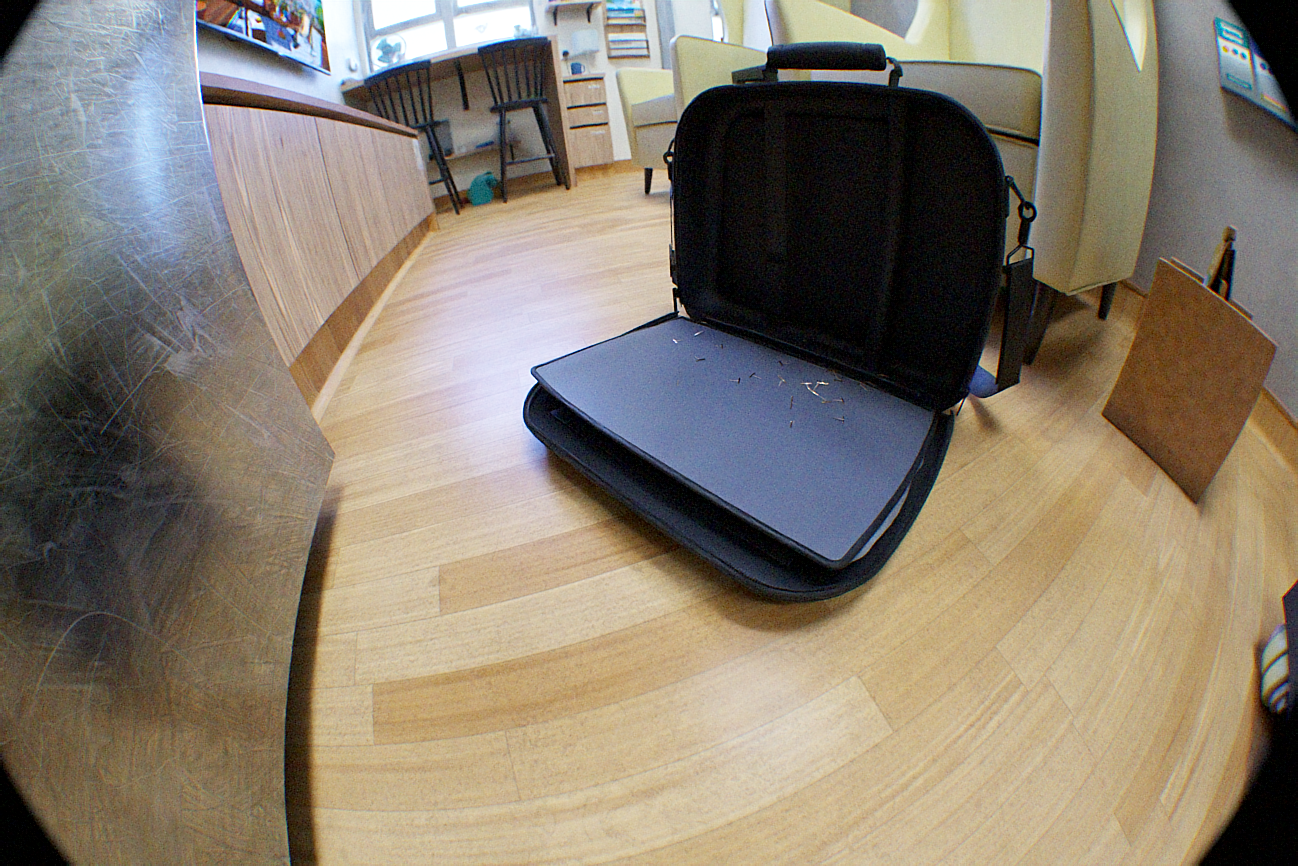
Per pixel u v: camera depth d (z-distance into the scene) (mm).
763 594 246
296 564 248
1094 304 644
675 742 198
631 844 147
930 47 627
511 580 304
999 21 430
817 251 468
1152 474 242
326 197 590
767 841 139
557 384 403
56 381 56
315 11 976
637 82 1494
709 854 138
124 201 93
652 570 303
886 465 302
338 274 634
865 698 198
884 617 240
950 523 288
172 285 152
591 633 265
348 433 490
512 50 1920
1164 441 234
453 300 859
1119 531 215
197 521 153
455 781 177
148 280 128
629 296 741
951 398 381
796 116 386
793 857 127
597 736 205
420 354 654
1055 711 134
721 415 367
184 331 167
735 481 293
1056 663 161
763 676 225
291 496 272
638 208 1505
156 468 128
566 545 329
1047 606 199
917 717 177
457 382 560
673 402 383
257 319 265
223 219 210
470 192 2400
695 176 513
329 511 374
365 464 434
